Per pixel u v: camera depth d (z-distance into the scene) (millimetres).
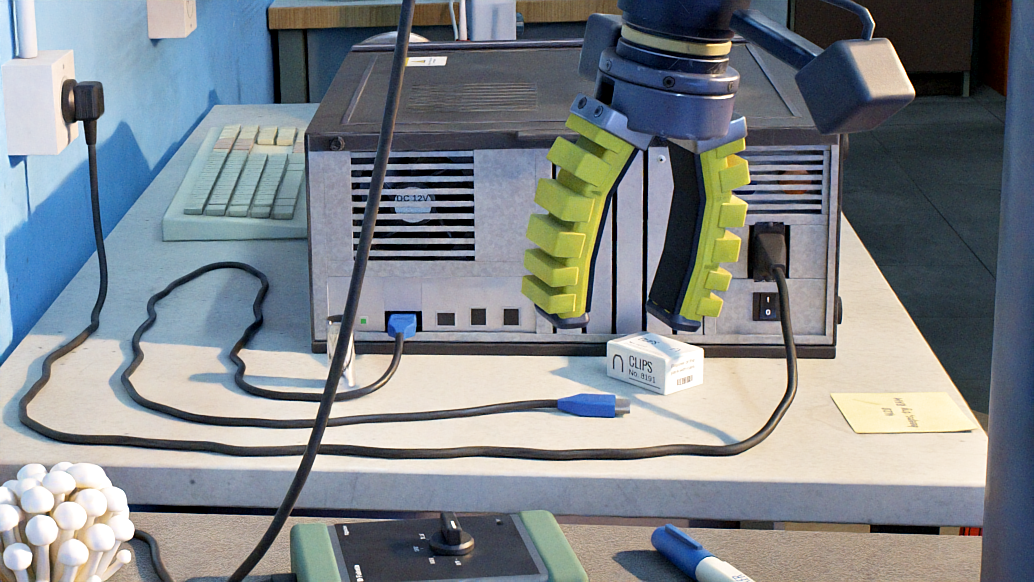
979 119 5873
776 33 634
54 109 1509
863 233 4683
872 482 1144
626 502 1178
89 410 1345
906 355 1359
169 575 1103
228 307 1570
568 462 1199
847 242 1654
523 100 1468
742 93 1445
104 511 1056
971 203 4903
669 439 1227
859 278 1548
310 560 1043
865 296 1500
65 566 1040
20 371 1439
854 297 1499
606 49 699
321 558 1045
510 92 1499
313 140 1395
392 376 1344
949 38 6170
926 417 1237
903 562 1077
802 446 1203
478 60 1656
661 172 1352
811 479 1152
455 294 1408
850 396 1283
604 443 1227
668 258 723
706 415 1265
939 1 6149
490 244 1389
